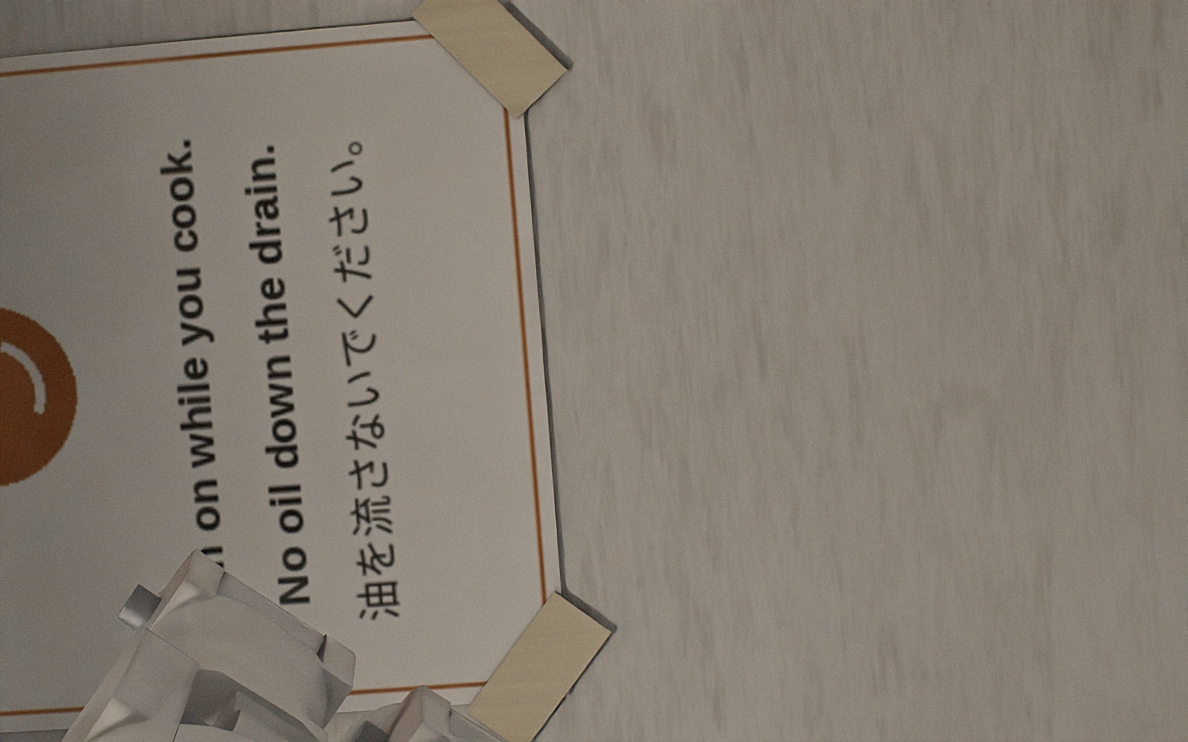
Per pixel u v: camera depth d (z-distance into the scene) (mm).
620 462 619
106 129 626
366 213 622
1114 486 610
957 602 614
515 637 620
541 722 619
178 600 202
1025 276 611
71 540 628
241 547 625
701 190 617
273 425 624
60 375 628
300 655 200
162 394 626
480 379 620
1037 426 612
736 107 616
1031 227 611
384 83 621
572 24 618
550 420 620
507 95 618
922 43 612
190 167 625
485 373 620
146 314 626
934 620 614
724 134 616
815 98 614
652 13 617
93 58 626
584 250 619
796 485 616
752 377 616
